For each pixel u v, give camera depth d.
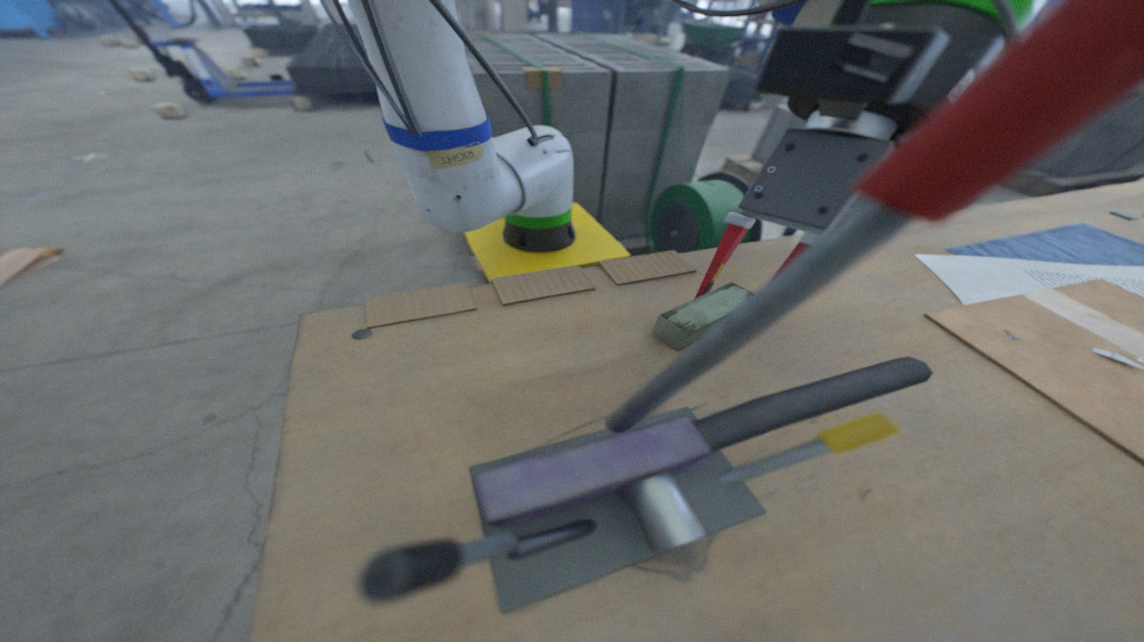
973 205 2.382
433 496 0.232
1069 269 0.454
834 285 0.413
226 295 1.469
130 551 0.835
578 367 0.313
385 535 0.215
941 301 0.400
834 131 0.249
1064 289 0.417
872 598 0.203
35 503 0.898
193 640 0.732
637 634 0.188
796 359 0.329
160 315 1.375
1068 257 0.476
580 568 0.205
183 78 3.113
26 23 5.030
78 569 0.807
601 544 0.214
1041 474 0.260
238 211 1.948
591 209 1.459
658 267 0.418
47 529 0.860
